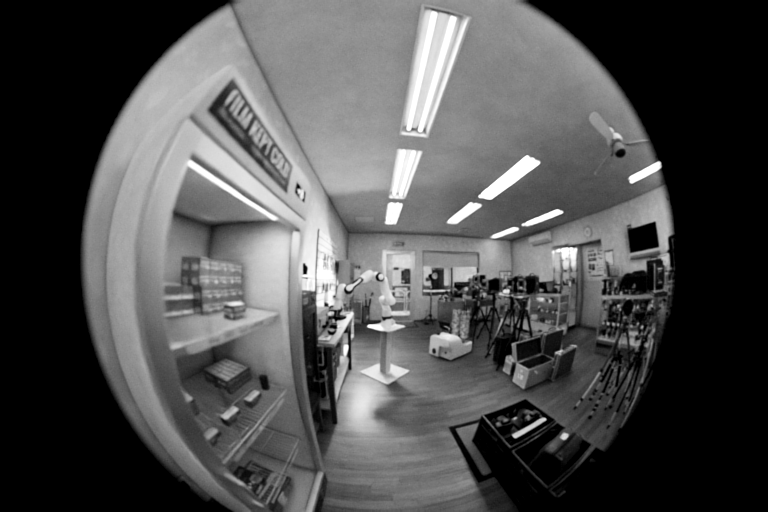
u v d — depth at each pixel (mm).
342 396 1560
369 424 1144
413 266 5404
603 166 680
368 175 2271
